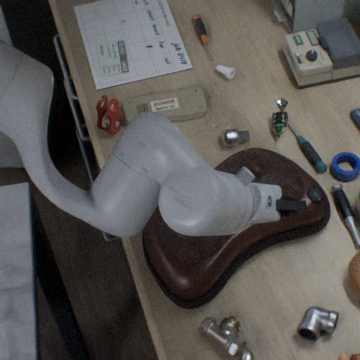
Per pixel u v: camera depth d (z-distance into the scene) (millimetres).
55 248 2357
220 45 1551
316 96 1458
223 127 1425
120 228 860
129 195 850
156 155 841
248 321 1192
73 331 1790
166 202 834
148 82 1502
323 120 1422
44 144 822
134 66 1525
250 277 1237
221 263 1179
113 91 1492
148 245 1211
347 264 1242
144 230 1234
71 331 1789
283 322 1188
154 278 1246
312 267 1242
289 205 1005
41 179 830
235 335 1148
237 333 1181
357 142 1388
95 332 2185
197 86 1489
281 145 1393
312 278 1230
